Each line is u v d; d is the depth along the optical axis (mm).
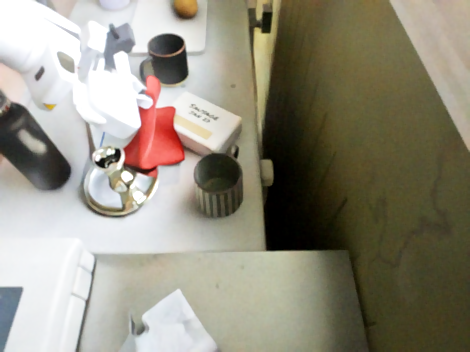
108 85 443
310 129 701
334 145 543
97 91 412
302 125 777
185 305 427
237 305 431
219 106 700
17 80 1973
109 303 430
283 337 410
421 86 295
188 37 809
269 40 1353
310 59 692
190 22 845
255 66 2043
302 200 787
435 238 277
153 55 653
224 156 525
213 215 543
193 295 437
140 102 514
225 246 528
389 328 359
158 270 456
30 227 542
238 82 742
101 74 440
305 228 758
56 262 373
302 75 769
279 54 1100
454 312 254
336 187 536
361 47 427
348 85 476
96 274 451
